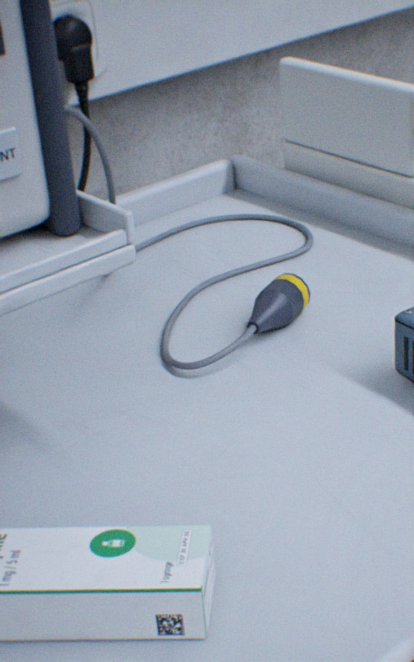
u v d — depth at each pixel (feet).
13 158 2.270
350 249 3.270
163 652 1.928
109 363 2.780
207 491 2.311
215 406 2.586
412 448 2.403
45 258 2.256
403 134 3.225
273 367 2.722
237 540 2.173
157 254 3.311
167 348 2.795
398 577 2.059
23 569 1.960
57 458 2.441
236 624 1.977
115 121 4.041
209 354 2.792
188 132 4.270
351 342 2.806
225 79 4.308
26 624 1.948
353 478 2.323
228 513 2.246
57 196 2.366
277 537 2.174
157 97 4.128
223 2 3.932
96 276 2.344
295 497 2.279
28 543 2.020
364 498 2.264
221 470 2.372
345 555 2.118
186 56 3.899
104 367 2.764
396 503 2.245
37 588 1.916
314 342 2.816
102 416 2.575
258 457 2.405
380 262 3.186
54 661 1.923
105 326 2.946
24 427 2.553
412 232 3.232
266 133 4.527
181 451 2.439
